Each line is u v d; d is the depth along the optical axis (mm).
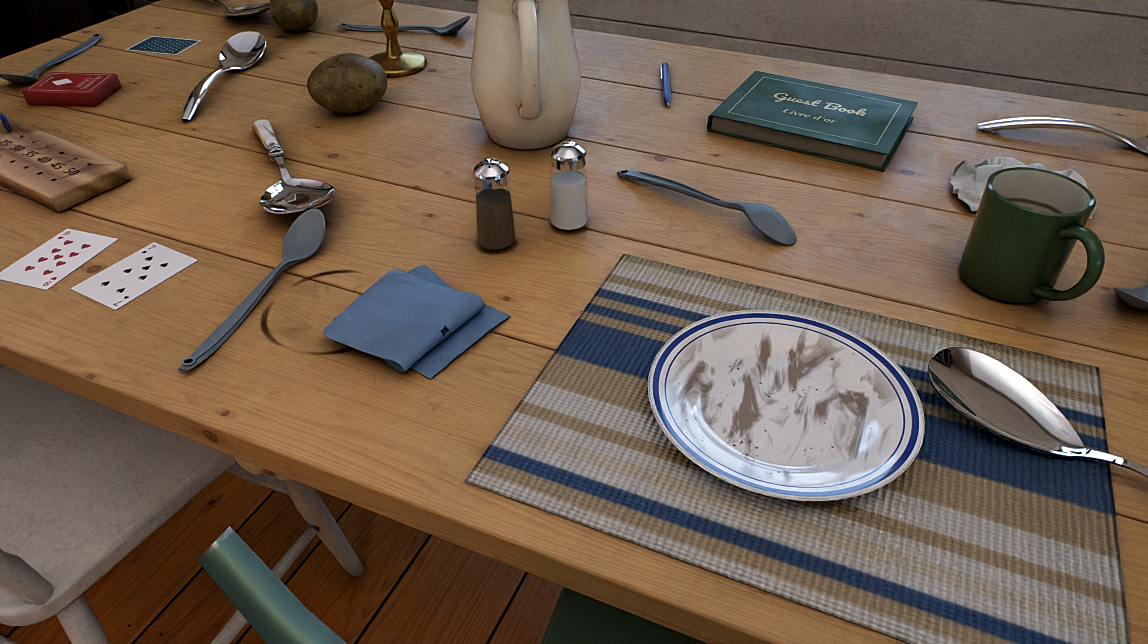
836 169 881
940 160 897
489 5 827
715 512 513
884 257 745
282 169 862
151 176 873
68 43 1203
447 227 789
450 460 551
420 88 1064
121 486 927
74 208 821
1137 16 1463
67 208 816
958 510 513
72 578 833
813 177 867
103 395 623
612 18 1878
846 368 604
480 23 850
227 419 582
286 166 891
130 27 1260
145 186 856
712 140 939
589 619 792
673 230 783
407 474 541
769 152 914
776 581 473
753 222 762
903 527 503
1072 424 573
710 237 773
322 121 983
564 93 877
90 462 956
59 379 640
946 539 496
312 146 929
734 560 485
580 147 739
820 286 709
